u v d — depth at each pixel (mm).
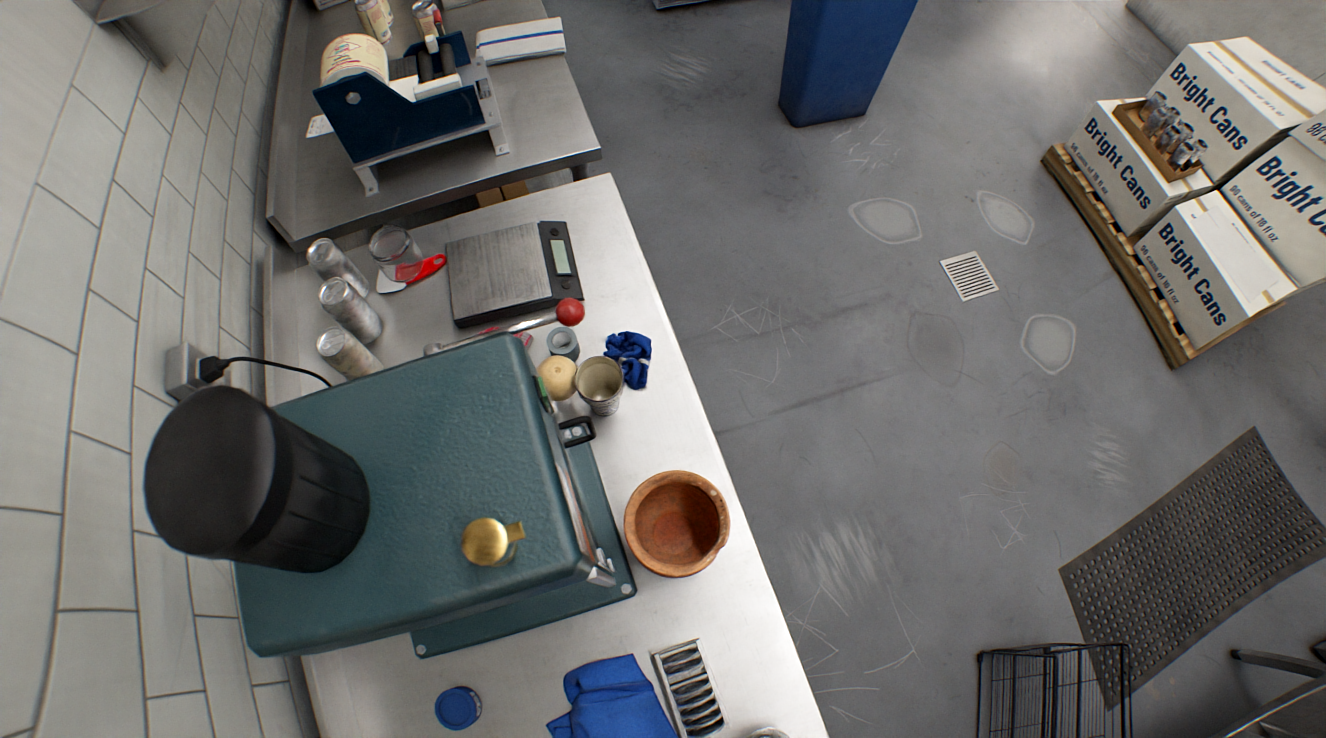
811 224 2287
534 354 1064
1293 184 1649
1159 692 1534
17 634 371
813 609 1715
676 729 816
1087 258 2267
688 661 849
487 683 839
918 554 1779
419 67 1191
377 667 840
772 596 899
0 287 433
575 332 1082
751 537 937
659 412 1022
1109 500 1834
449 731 805
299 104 1345
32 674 373
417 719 810
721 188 2353
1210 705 1506
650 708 822
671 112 2530
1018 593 1716
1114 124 2028
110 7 640
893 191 2370
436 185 1224
